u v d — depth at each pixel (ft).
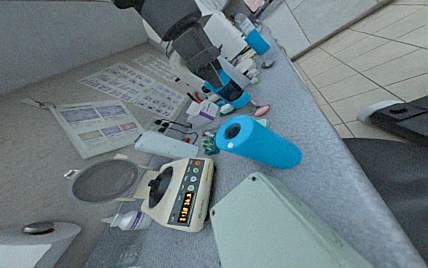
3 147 1.085
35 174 1.120
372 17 4.125
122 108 1.802
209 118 1.628
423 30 2.816
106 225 1.234
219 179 0.863
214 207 0.536
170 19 0.545
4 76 1.124
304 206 0.418
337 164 0.449
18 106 1.247
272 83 1.125
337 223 0.367
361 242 0.320
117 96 1.892
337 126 2.911
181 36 0.598
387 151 0.936
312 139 0.566
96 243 1.116
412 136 1.741
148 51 2.795
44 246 0.748
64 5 1.131
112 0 0.489
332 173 0.444
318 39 4.956
